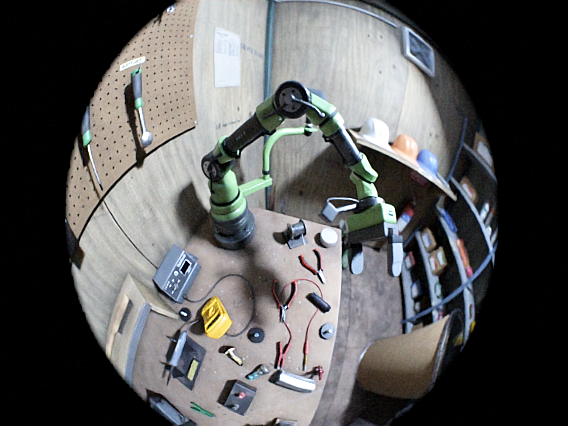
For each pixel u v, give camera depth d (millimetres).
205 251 452
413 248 1264
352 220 243
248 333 288
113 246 138
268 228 548
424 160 537
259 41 441
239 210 412
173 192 361
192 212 478
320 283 401
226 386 162
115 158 113
